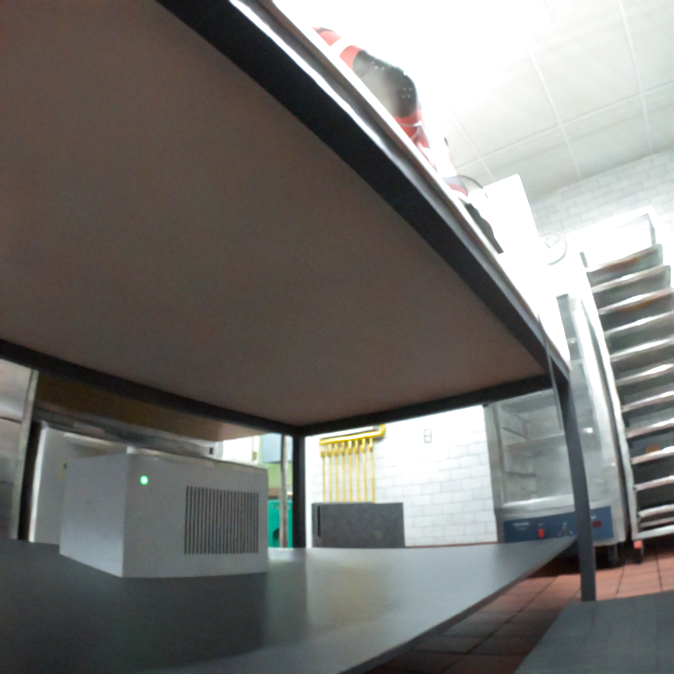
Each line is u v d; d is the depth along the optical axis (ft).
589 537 3.892
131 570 2.272
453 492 9.511
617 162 9.194
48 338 3.658
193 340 3.733
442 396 5.501
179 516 2.678
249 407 5.792
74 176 1.891
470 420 9.879
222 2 1.078
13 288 2.814
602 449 5.738
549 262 9.772
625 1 5.471
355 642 1.180
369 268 2.759
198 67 1.442
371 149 1.661
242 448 14.269
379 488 10.725
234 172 1.969
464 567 2.871
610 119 8.031
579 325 6.584
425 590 2.075
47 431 4.318
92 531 2.567
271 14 1.257
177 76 1.468
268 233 2.409
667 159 8.498
